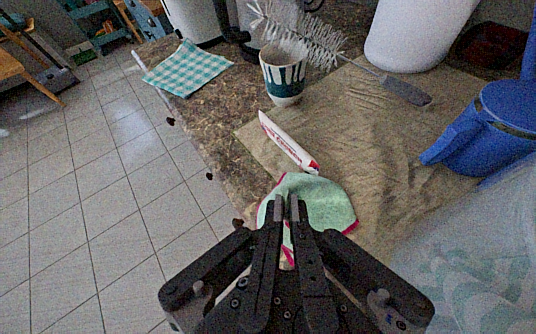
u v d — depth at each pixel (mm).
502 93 228
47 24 2352
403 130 339
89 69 2399
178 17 491
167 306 94
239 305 91
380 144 329
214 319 86
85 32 2455
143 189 1413
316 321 76
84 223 1324
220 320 86
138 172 1497
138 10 1343
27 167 1651
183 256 1143
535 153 292
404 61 387
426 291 207
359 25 534
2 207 1464
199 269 107
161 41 611
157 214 1299
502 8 394
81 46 2630
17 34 2012
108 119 1864
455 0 301
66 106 2047
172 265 1124
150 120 1795
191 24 501
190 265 110
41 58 2222
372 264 105
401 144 325
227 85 459
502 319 112
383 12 366
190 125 403
